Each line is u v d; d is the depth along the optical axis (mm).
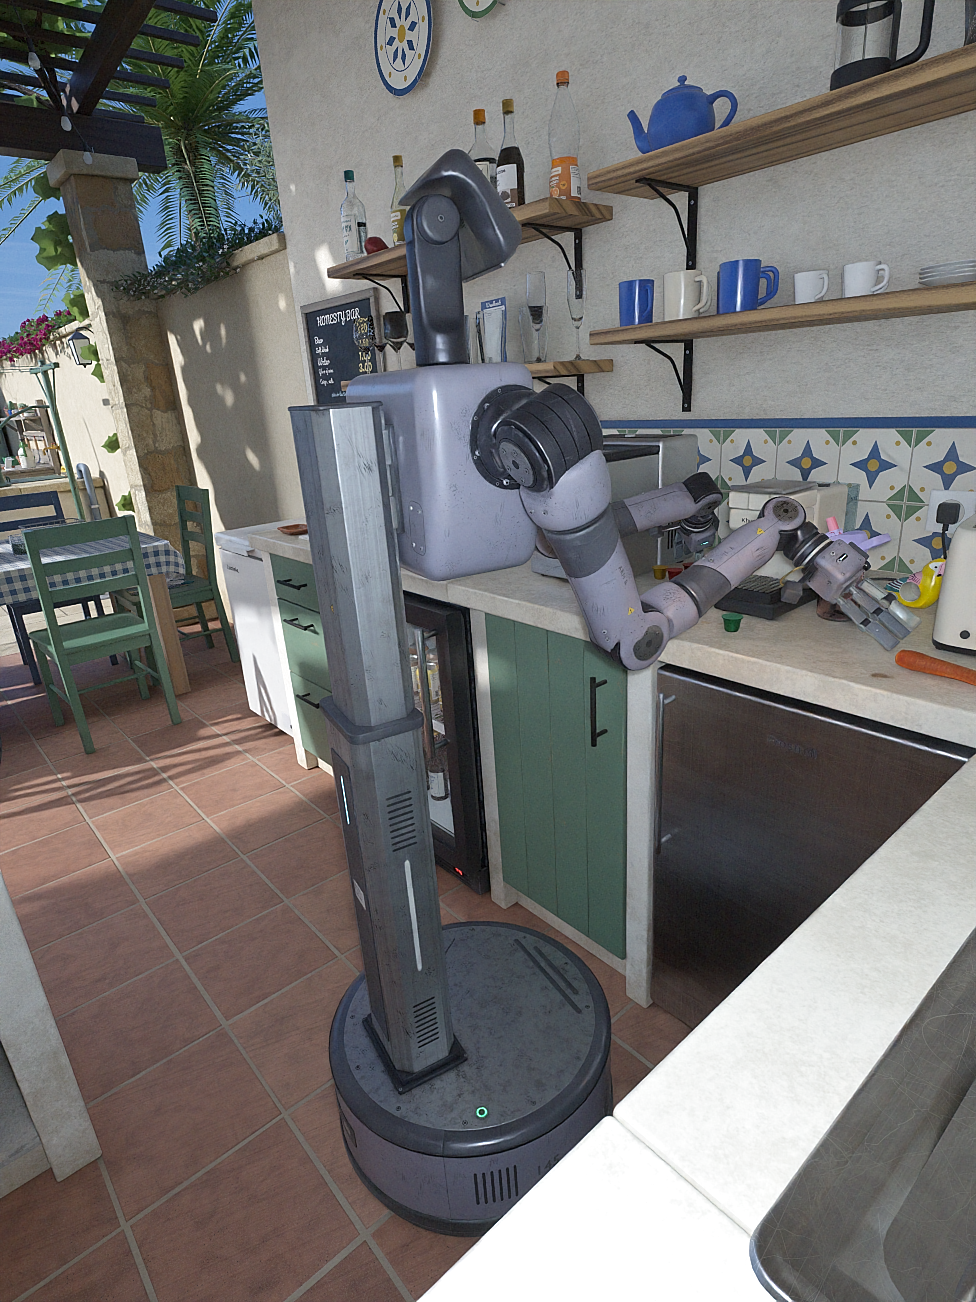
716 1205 410
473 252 960
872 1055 488
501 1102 1194
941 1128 441
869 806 1113
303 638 2515
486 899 2064
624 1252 387
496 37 1985
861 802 1121
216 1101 1519
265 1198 1329
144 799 2717
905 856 680
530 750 1718
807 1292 362
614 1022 1644
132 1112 1508
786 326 1493
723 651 1208
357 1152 1265
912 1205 403
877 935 589
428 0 2091
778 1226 391
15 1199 1356
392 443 941
